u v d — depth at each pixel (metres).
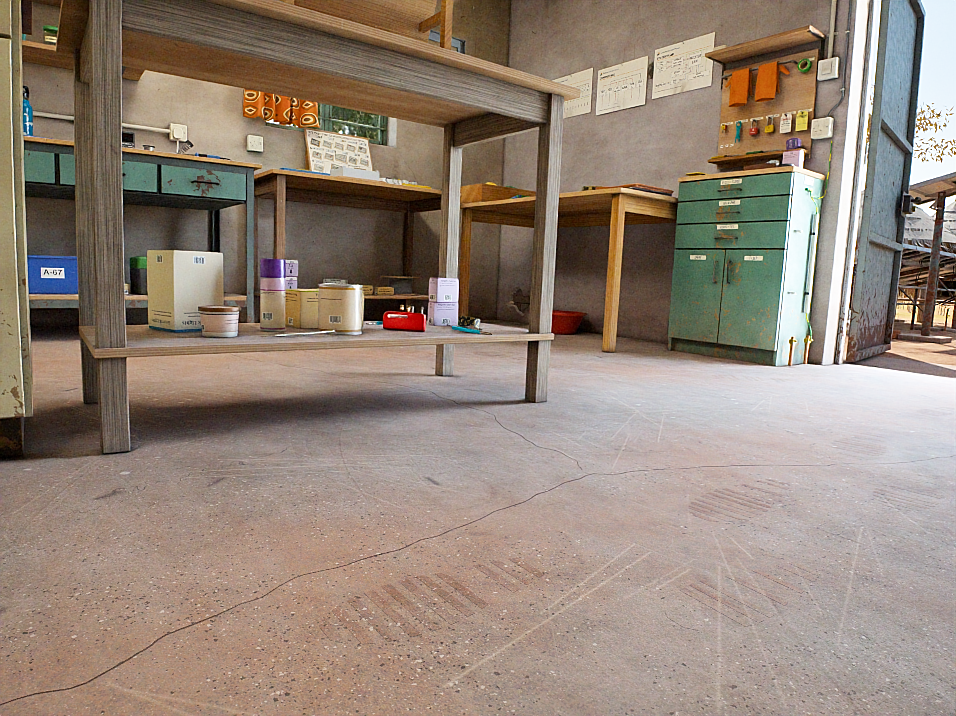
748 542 0.866
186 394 1.678
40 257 2.623
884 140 3.107
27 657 0.537
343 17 1.400
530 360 1.770
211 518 0.868
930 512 1.002
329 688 0.525
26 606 0.618
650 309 3.708
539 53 4.376
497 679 0.548
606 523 0.917
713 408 1.792
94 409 1.463
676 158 3.506
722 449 1.352
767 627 0.646
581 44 4.048
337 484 1.034
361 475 1.085
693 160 3.417
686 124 3.439
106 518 0.846
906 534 0.907
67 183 2.511
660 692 0.537
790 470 1.214
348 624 0.623
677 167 3.504
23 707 0.474
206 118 3.463
